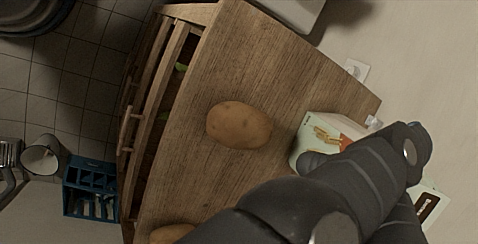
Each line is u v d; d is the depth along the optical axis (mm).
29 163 901
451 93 363
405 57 475
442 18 390
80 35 940
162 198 313
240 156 351
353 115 464
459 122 339
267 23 270
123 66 1160
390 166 54
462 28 352
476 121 311
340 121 353
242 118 257
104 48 1055
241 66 281
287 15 562
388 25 525
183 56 477
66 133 1109
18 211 893
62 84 987
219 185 358
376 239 57
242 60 278
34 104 920
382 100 513
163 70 420
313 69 344
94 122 1196
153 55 584
